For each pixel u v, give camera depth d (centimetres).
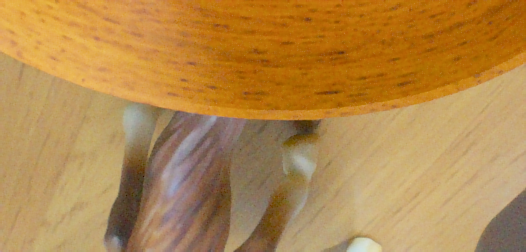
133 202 27.2
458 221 35.8
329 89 21.0
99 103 31.1
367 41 21.1
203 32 21.4
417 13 20.9
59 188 35.1
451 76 20.1
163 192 22.8
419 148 32.3
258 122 31.6
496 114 30.7
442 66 20.3
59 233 37.6
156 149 23.3
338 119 31.3
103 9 20.9
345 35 21.3
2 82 30.5
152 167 23.1
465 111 30.7
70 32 20.4
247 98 21.1
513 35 19.4
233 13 21.6
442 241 36.9
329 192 34.6
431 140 31.9
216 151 23.3
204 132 22.8
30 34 19.9
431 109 30.7
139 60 20.9
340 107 20.8
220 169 23.4
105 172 34.2
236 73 21.2
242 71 21.3
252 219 36.2
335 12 21.5
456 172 33.3
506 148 32.1
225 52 21.4
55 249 38.6
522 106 30.3
